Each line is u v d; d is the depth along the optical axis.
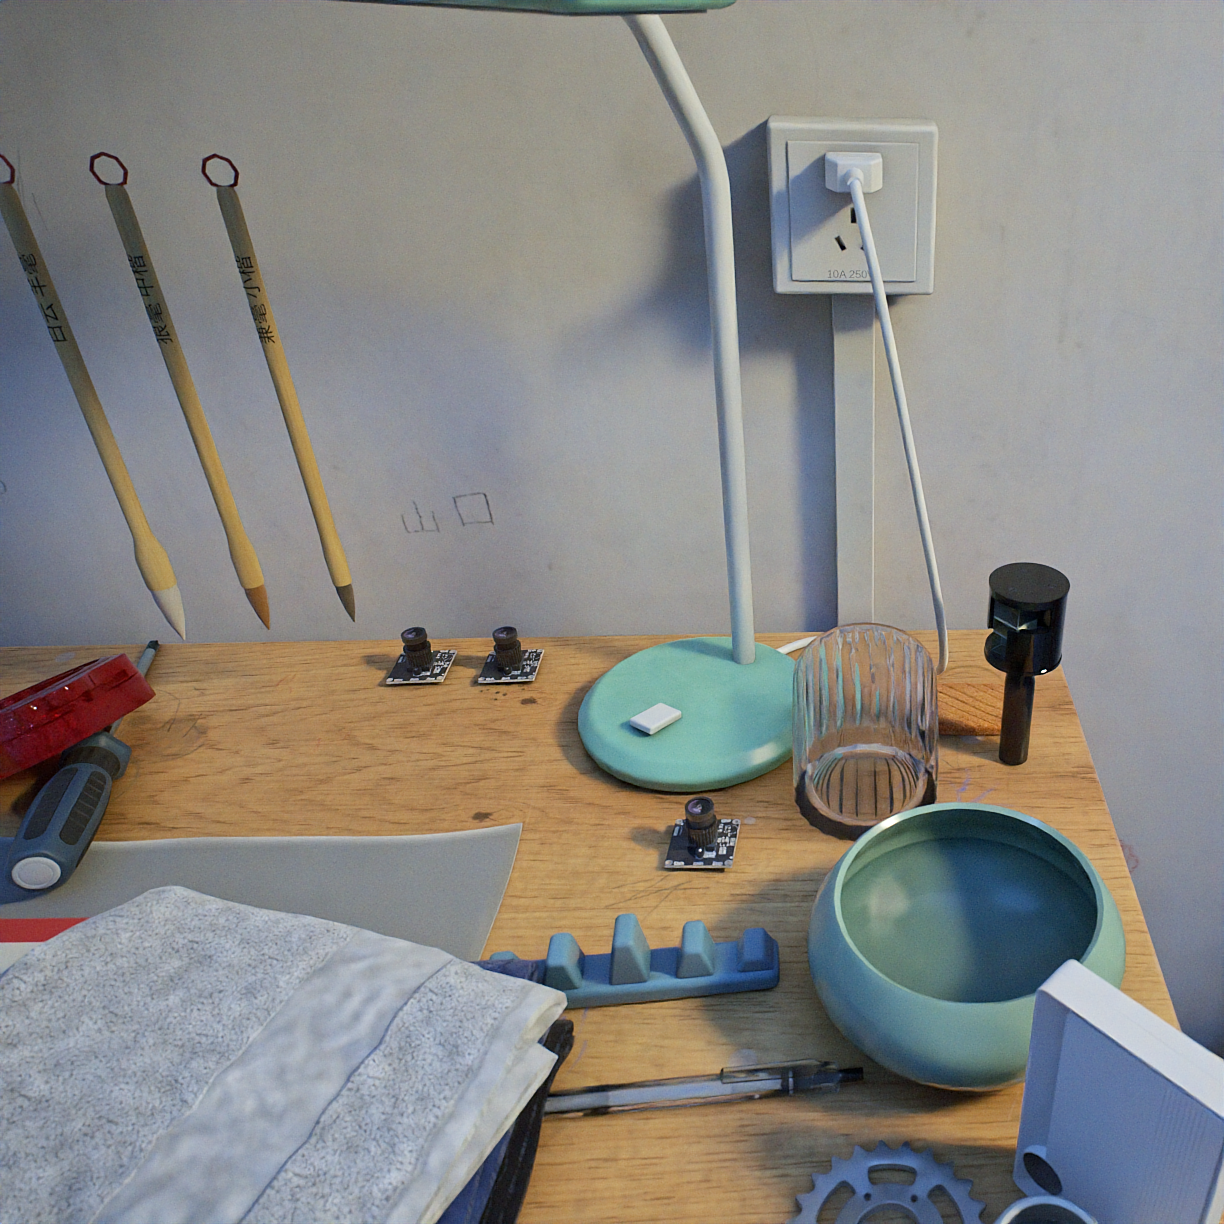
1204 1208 0.316
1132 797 0.826
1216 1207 0.320
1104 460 0.673
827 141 0.531
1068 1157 0.354
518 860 0.515
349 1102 0.358
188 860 0.504
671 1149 0.393
